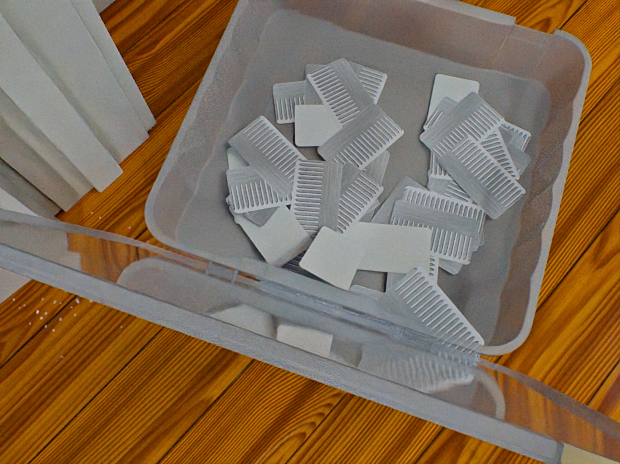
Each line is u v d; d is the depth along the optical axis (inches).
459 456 22.26
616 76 27.23
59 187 23.59
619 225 25.04
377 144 25.94
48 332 23.65
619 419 22.67
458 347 20.51
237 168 25.29
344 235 24.60
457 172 25.45
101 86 21.46
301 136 26.05
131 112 23.95
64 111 20.15
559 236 24.89
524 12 28.28
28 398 22.88
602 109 26.71
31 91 18.38
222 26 28.02
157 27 28.00
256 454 22.28
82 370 23.20
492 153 25.79
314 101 26.63
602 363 23.31
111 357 23.35
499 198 25.13
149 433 22.50
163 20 28.12
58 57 18.91
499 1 28.47
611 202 25.36
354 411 22.75
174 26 28.02
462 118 26.28
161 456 22.25
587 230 24.97
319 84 26.85
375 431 22.53
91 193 25.45
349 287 24.03
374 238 24.58
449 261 24.31
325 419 22.66
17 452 22.29
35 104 18.88
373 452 22.30
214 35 27.87
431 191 25.31
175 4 28.40
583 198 25.41
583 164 25.89
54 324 23.75
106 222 25.05
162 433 22.50
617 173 25.76
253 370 23.21
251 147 25.64
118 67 21.80
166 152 26.04
